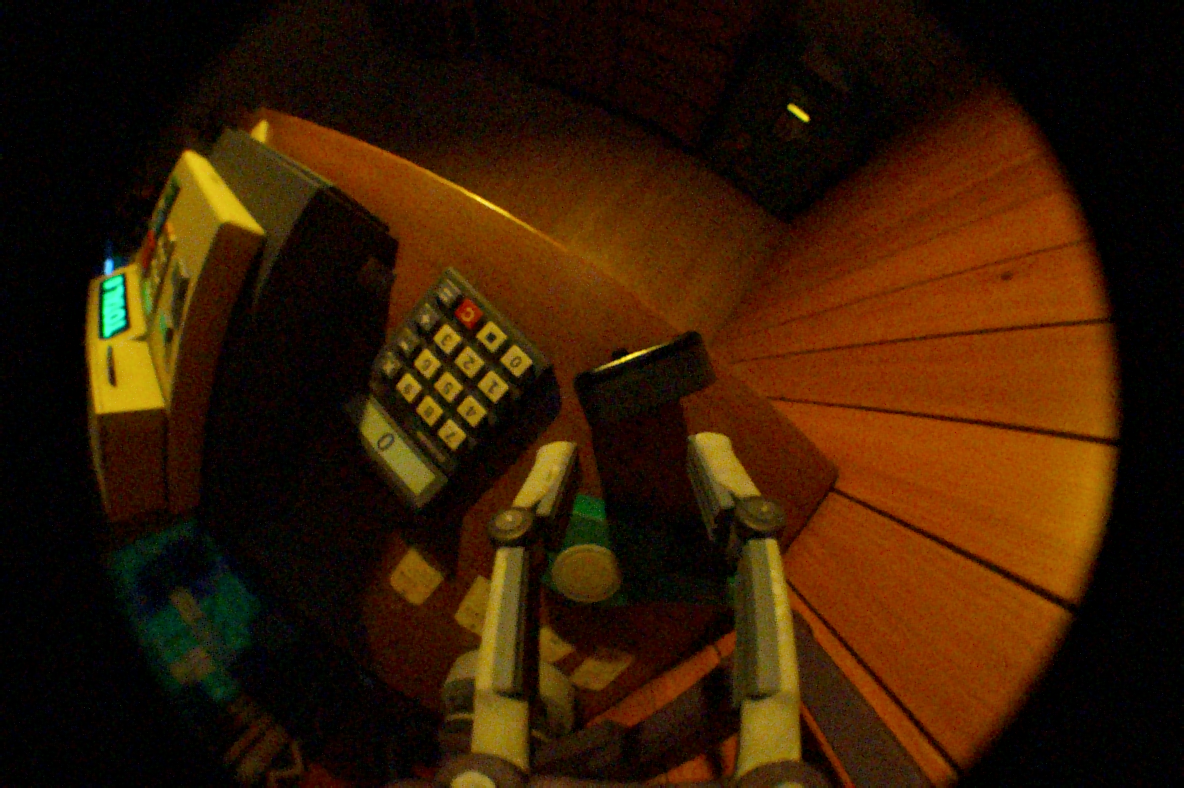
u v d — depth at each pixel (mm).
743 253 1110
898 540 160
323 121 996
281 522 268
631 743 133
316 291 186
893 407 236
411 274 246
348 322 246
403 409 237
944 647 74
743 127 753
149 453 80
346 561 270
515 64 897
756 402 255
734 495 63
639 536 220
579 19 558
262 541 272
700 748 159
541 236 244
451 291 225
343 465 260
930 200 259
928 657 80
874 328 321
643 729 138
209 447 143
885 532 176
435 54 962
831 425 320
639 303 249
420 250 244
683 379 150
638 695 276
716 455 78
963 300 177
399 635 278
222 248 96
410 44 832
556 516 69
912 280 271
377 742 554
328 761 347
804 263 695
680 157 1075
